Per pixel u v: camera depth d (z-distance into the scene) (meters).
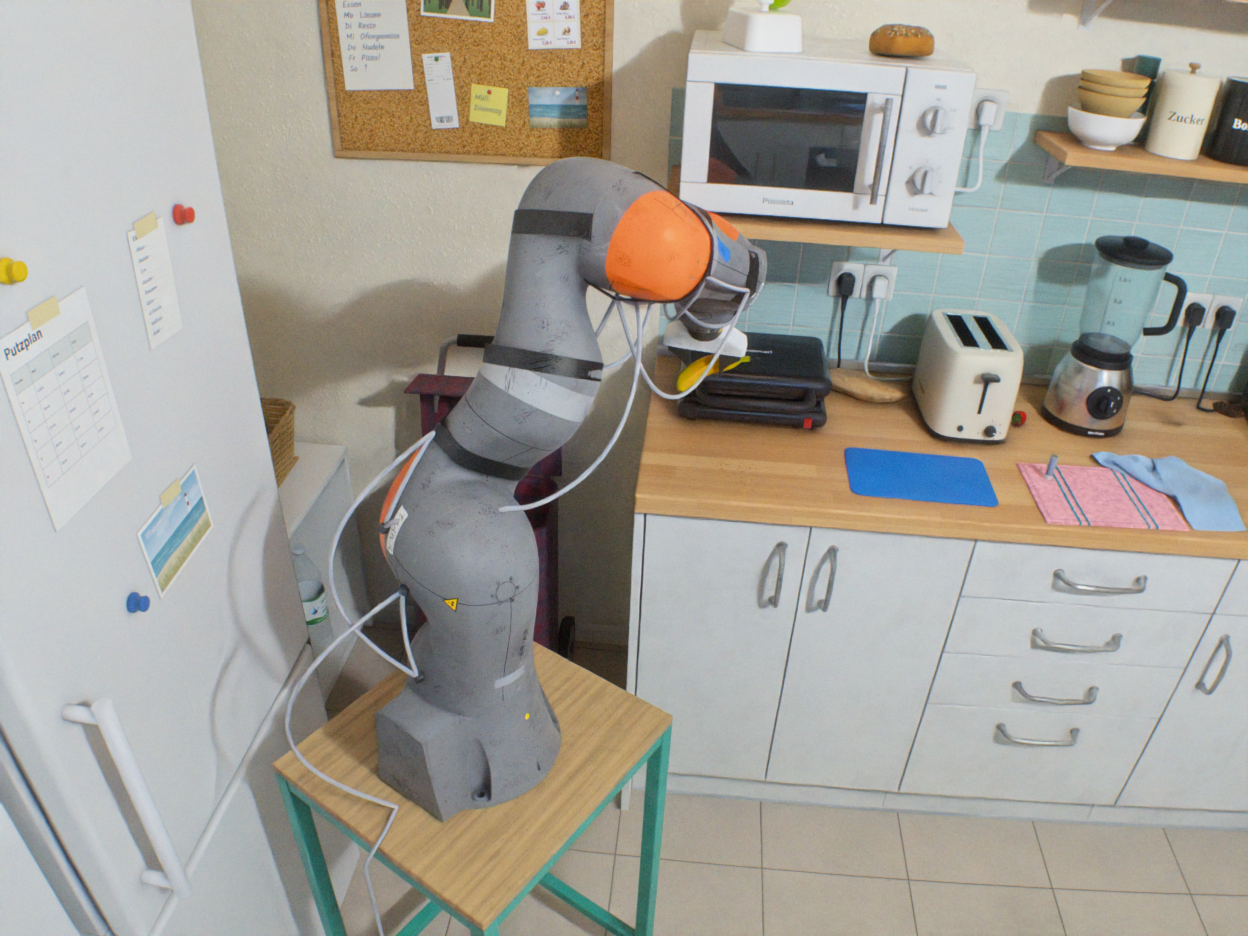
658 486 1.630
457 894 1.094
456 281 2.062
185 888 1.071
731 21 1.497
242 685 1.330
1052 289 1.934
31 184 0.805
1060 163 1.793
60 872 1.016
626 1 1.716
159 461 1.071
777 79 1.412
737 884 1.949
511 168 1.912
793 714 1.886
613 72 1.790
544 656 1.458
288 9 1.775
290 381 2.244
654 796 1.436
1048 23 1.657
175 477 1.109
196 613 1.183
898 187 1.483
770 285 1.996
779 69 1.404
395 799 1.211
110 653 0.993
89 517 0.941
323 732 1.304
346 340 2.168
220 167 1.966
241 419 1.272
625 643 2.585
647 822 1.481
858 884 1.953
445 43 1.780
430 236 2.010
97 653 0.969
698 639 1.799
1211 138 1.634
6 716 0.863
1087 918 1.877
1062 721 1.830
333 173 1.952
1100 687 1.772
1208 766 1.867
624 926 1.720
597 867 1.975
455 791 1.183
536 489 2.165
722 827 2.075
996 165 1.809
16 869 0.929
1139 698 1.779
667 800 2.136
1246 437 1.867
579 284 1.044
